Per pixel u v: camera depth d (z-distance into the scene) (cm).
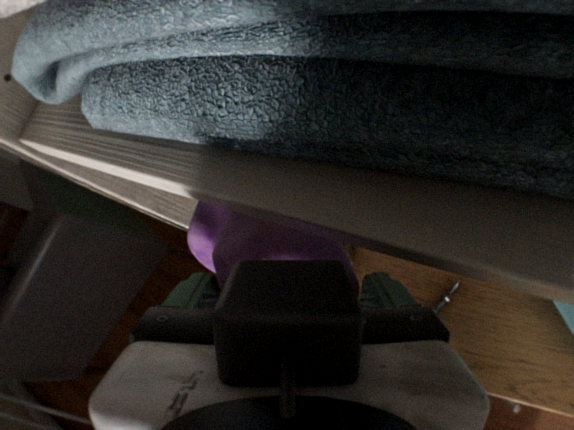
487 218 7.9
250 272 9.5
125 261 106.4
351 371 7.5
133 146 13.3
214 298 16.7
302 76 7.9
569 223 7.1
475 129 6.2
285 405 5.8
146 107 10.2
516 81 5.9
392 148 7.4
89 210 94.9
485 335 36.5
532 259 7.2
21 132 18.3
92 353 116.1
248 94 8.6
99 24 6.5
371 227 8.9
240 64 8.8
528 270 7.1
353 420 5.8
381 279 15.8
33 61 9.4
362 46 6.1
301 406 6.1
